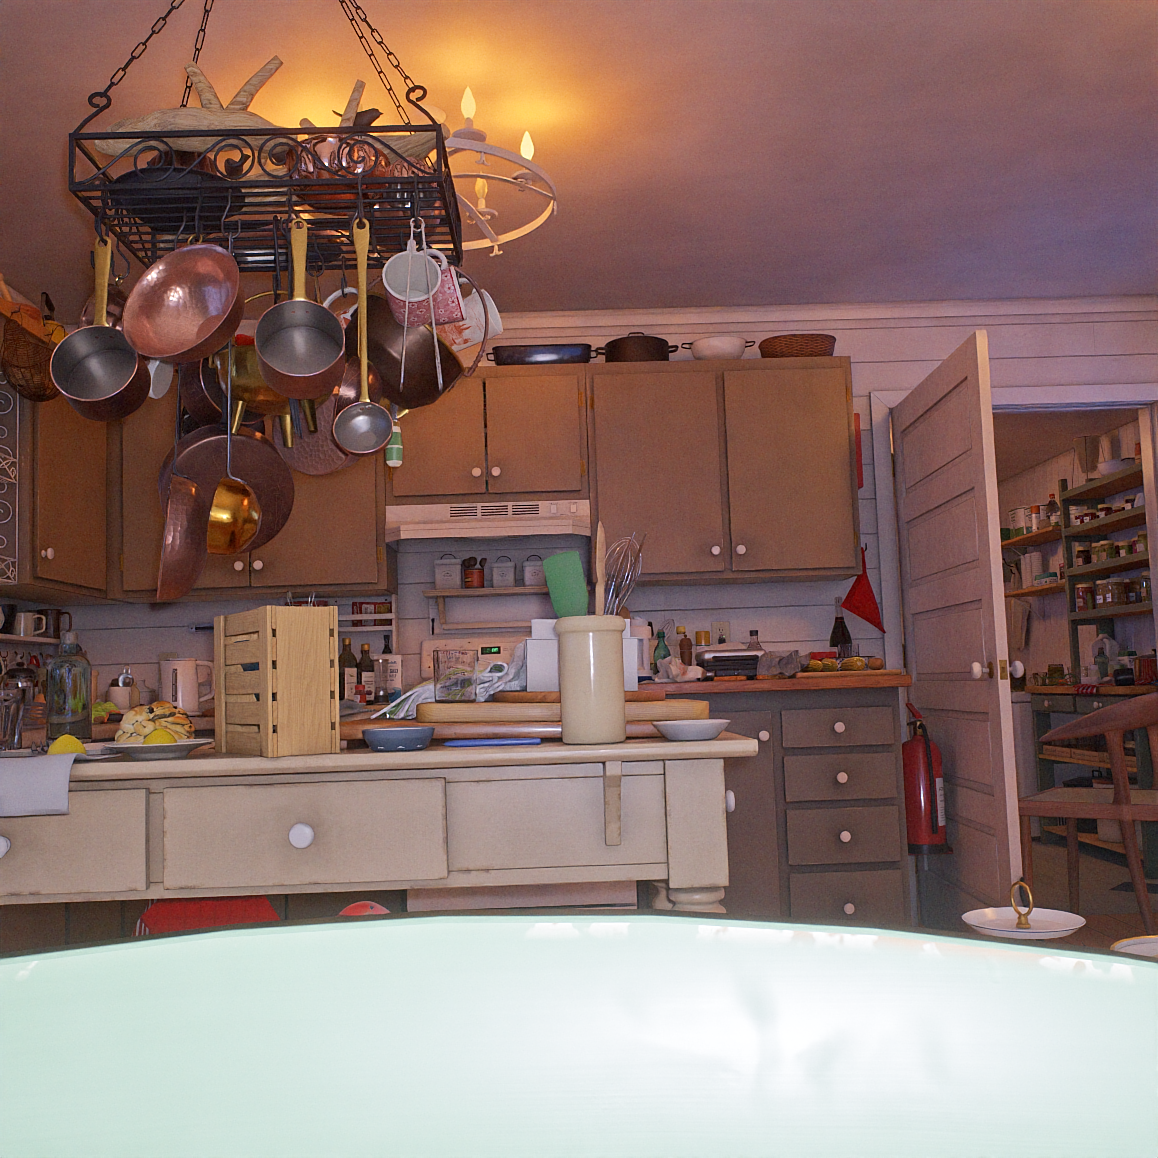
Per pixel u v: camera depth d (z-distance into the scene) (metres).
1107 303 4.809
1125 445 6.512
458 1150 0.273
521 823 1.680
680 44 2.792
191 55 2.766
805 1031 0.275
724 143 3.315
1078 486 6.530
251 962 0.285
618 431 4.410
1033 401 4.760
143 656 4.620
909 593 4.571
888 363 4.781
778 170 3.504
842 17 2.701
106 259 1.693
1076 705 6.126
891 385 4.773
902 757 3.966
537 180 3.089
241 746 1.639
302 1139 0.273
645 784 1.689
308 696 1.567
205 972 0.284
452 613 4.646
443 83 2.934
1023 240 4.146
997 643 3.592
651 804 1.686
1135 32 2.808
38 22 2.610
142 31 2.659
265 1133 0.273
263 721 1.548
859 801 3.949
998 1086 0.264
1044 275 4.523
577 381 4.426
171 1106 0.274
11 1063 0.273
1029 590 7.199
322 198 1.790
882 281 4.528
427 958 0.287
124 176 1.754
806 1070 0.272
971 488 3.792
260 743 1.556
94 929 3.310
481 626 4.611
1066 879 5.476
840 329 4.793
